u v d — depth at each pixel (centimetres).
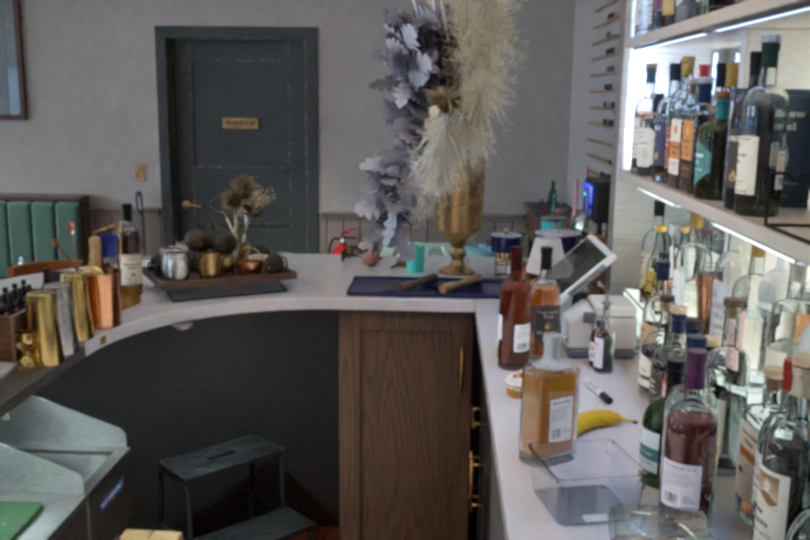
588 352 225.1
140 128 589.7
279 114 592.4
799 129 168.0
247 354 344.4
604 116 451.2
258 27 571.9
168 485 339.5
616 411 188.3
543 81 571.4
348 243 597.9
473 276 310.7
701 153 181.2
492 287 306.4
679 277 209.2
